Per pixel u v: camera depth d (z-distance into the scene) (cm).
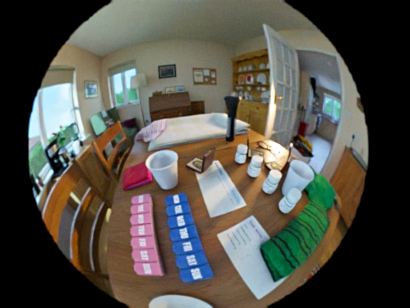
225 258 12.5
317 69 92.3
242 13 47.1
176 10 49.8
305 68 141.9
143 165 36.4
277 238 11.8
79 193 51.0
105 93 156.7
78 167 21.8
